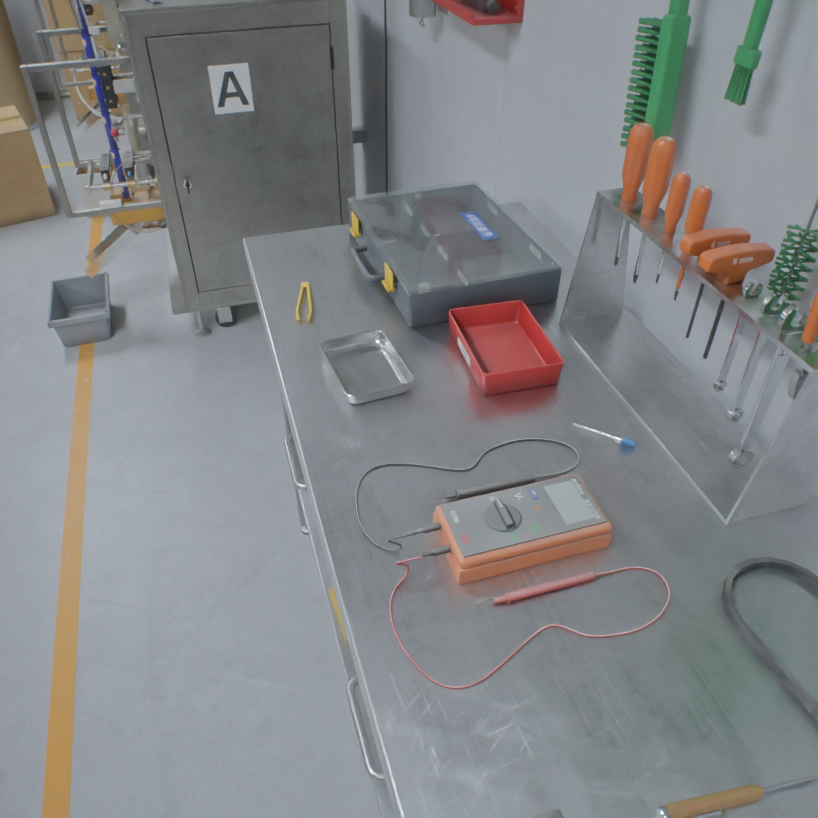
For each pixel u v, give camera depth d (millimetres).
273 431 2129
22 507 1894
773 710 639
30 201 3180
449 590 740
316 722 1450
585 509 774
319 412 957
